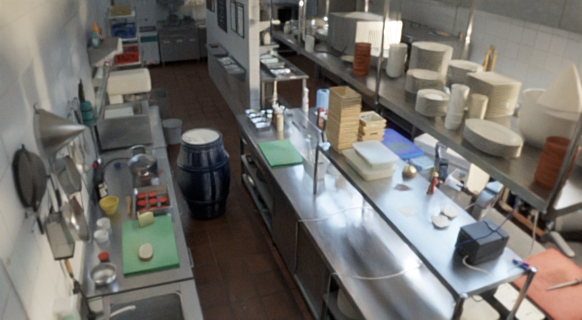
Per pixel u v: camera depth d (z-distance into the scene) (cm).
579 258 276.8
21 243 129.1
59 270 169.1
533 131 171.2
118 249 237.5
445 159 253.0
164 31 879.3
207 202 390.3
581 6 283.3
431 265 177.0
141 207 276.9
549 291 208.7
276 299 318.2
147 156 305.4
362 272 230.4
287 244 329.3
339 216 278.6
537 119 167.2
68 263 173.0
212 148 373.4
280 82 817.7
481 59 517.1
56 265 166.0
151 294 207.3
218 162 380.5
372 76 268.5
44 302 141.4
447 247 186.9
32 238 141.2
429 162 346.7
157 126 400.4
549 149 140.0
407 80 232.7
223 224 403.2
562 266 226.3
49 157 173.0
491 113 203.6
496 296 202.0
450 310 204.5
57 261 168.6
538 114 166.4
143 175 285.4
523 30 446.0
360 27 289.7
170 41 894.2
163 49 897.2
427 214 210.6
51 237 163.8
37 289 136.6
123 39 581.2
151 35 876.2
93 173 296.7
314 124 418.8
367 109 694.4
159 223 258.5
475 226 180.4
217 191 388.5
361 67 264.9
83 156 256.8
